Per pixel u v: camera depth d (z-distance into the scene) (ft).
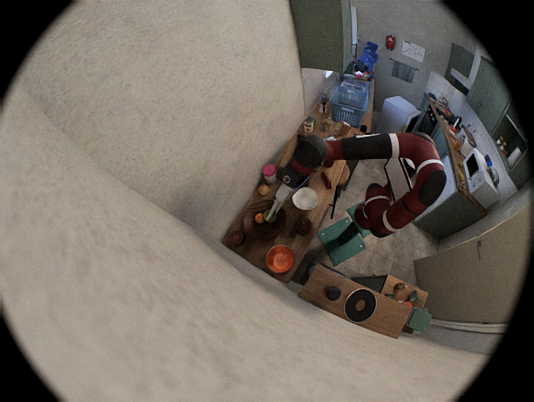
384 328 1.065
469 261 1.286
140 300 0.195
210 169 2.125
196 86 1.321
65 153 0.343
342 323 1.019
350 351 0.402
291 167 1.589
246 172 2.922
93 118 0.650
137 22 0.388
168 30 0.663
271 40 1.672
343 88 3.750
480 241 0.978
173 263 0.479
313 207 2.778
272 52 1.863
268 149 3.241
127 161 1.108
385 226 1.701
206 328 0.248
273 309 0.643
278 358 0.246
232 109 1.929
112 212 0.427
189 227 1.948
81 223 0.211
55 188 0.171
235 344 0.241
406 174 1.490
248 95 2.027
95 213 0.306
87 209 0.277
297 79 2.908
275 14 1.310
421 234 4.264
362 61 4.651
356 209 3.218
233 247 3.047
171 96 1.167
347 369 0.247
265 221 3.091
